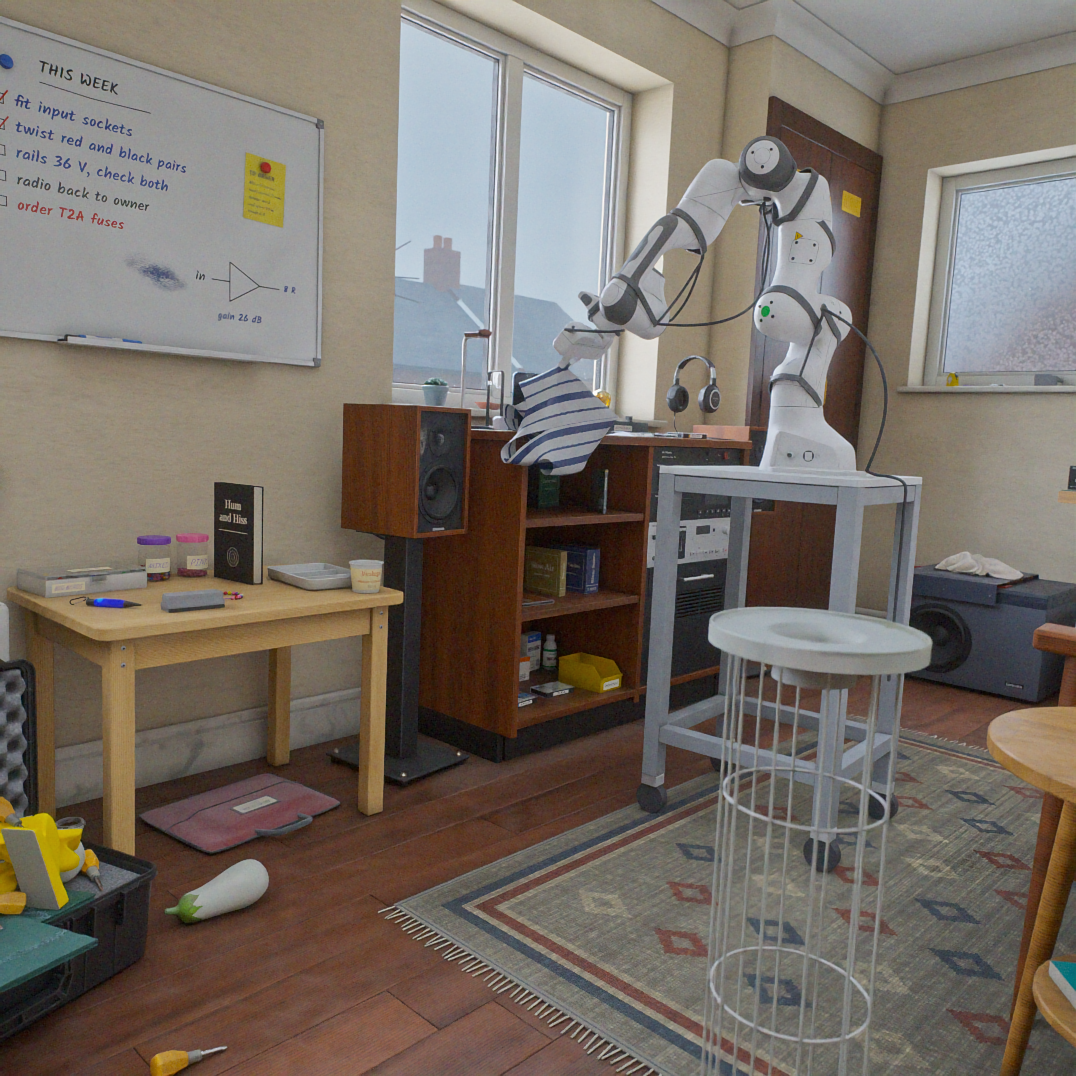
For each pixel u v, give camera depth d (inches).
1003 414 147.98
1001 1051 53.07
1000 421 148.34
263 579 82.96
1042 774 39.19
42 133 73.53
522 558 91.35
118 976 56.65
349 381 96.90
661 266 132.55
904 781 94.61
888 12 131.97
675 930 64.09
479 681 95.98
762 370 139.31
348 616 77.27
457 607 97.78
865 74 151.20
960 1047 53.21
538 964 59.28
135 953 57.53
